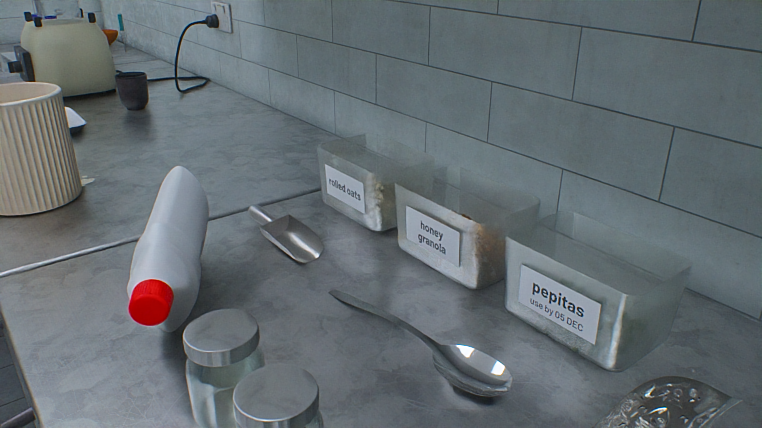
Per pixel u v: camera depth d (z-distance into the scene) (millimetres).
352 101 1263
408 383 605
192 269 649
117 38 2515
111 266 811
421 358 641
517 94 911
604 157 820
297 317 707
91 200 1010
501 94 936
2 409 1812
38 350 646
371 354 646
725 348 659
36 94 1011
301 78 1404
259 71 1563
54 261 829
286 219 895
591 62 798
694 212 738
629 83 763
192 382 603
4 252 843
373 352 649
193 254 660
